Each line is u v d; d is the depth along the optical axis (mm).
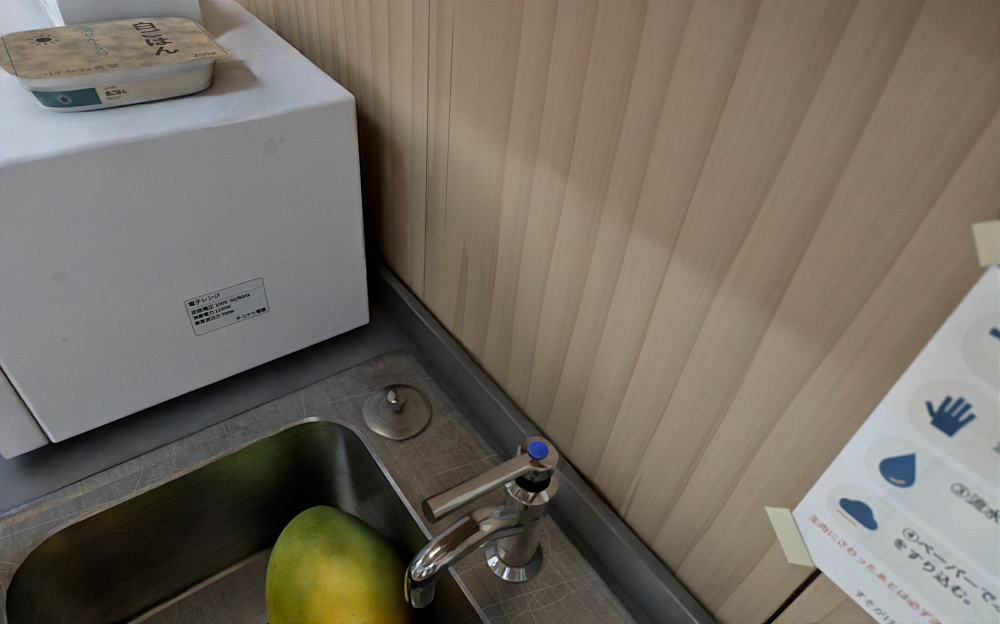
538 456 389
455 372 602
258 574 626
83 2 501
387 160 606
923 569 279
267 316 577
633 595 471
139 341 513
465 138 477
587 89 354
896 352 260
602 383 441
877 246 252
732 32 271
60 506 494
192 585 609
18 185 394
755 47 265
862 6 227
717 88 286
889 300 255
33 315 448
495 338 550
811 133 258
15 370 465
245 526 610
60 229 425
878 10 223
